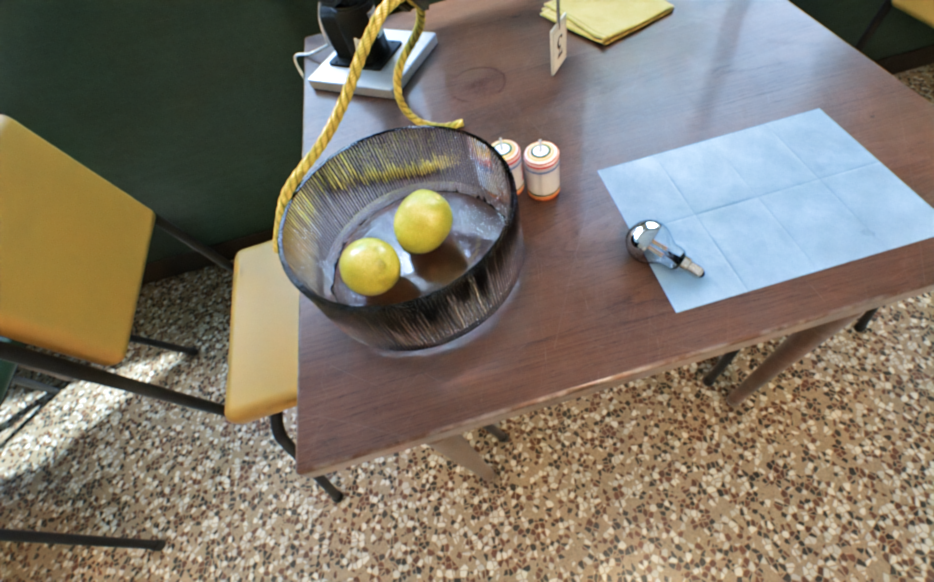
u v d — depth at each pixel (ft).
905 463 3.114
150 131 3.612
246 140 3.895
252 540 3.375
